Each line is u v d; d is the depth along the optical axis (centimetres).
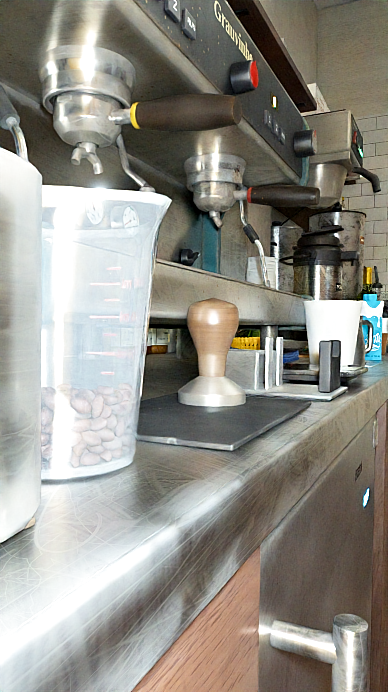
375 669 96.7
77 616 12.7
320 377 50.6
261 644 33.4
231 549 22.0
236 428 32.7
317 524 47.8
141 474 23.6
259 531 25.3
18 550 15.4
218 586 20.8
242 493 23.0
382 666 100.5
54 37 49.3
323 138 151.8
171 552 17.1
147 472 23.9
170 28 51.2
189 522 18.3
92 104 52.3
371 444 82.8
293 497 31.0
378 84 321.1
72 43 50.3
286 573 38.5
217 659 24.6
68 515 18.3
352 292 203.2
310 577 45.7
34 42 50.2
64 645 12.3
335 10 331.0
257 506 25.0
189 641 21.8
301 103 219.5
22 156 41.7
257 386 52.5
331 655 33.4
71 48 50.6
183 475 23.5
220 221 85.6
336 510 56.4
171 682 20.4
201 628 22.9
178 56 53.5
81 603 12.9
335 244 159.9
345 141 149.2
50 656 11.8
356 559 70.9
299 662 42.9
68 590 13.1
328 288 158.3
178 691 21.0
